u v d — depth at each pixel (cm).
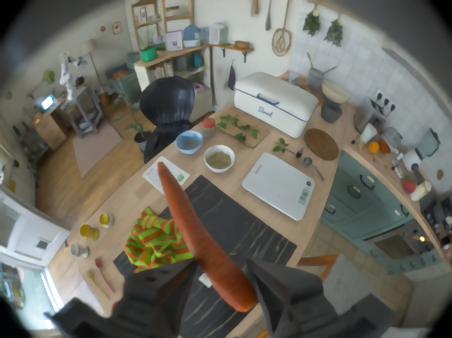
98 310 57.2
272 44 95.9
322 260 38.7
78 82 145.3
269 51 105.9
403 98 48.6
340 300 23.2
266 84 56.9
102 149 165.5
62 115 174.6
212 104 206.9
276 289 5.9
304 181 46.5
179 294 7.5
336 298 23.9
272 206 43.3
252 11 79.8
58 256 73.4
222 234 38.1
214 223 39.8
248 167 50.9
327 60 79.2
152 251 32.3
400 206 48.5
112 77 212.1
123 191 43.1
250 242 37.1
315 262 42.5
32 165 119.7
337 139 62.9
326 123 69.5
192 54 137.6
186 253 33.4
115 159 157.4
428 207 36.3
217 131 60.1
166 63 112.1
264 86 56.0
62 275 62.3
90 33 126.3
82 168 145.2
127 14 155.1
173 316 5.6
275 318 5.7
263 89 55.3
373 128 57.3
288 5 61.7
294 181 46.4
